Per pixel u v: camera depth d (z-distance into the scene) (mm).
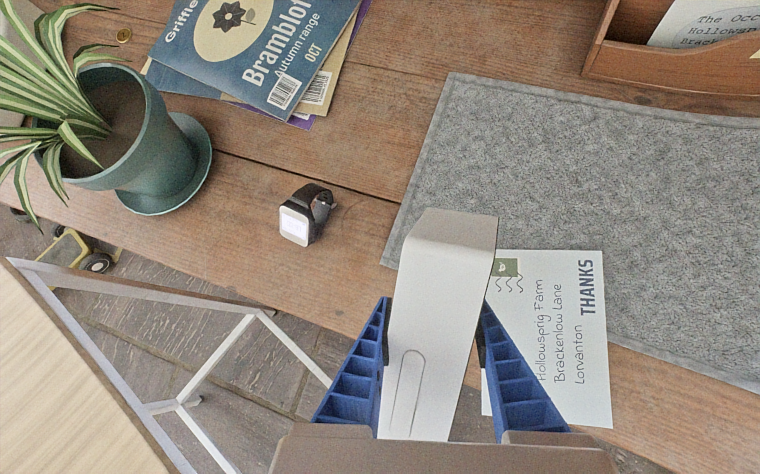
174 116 566
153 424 505
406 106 514
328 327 465
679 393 383
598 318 405
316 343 1340
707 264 400
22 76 435
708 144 427
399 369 176
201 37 579
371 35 551
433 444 103
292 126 541
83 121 422
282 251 499
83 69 468
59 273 646
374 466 99
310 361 1193
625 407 388
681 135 434
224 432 1326
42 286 590
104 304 1537
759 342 380
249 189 531
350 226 489
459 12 532
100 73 475
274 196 521
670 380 386
